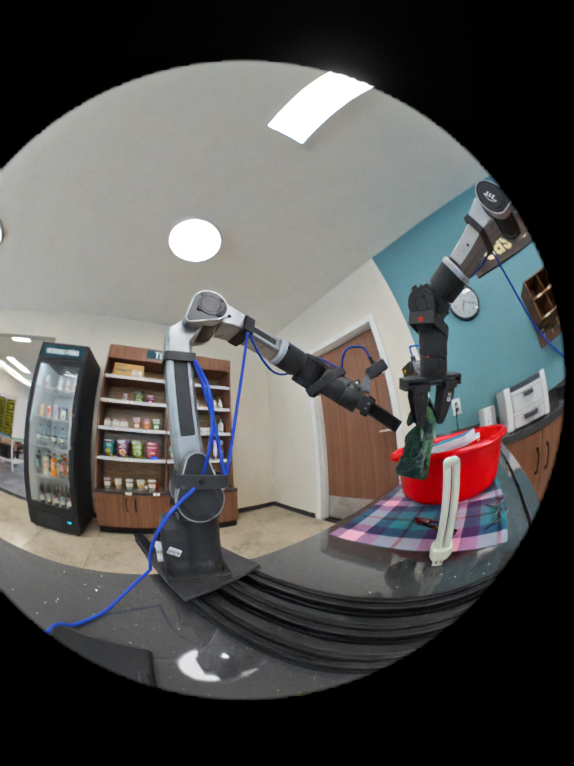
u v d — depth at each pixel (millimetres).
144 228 1269
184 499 191
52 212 698
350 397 343
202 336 342
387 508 346
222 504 216
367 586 118
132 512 1467
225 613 103
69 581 83
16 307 1518
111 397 2107
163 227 1306
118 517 1378
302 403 2487
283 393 2877
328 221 1278
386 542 205
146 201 1018
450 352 939
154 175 809
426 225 905
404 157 397
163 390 2456
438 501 232
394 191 779
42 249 997
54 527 874
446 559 78
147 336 2584
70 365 1456
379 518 309
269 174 907
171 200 1066
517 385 269
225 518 1861
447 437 424
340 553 224
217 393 2688
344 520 358
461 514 148
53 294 1653
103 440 1752
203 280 2014
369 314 1679
